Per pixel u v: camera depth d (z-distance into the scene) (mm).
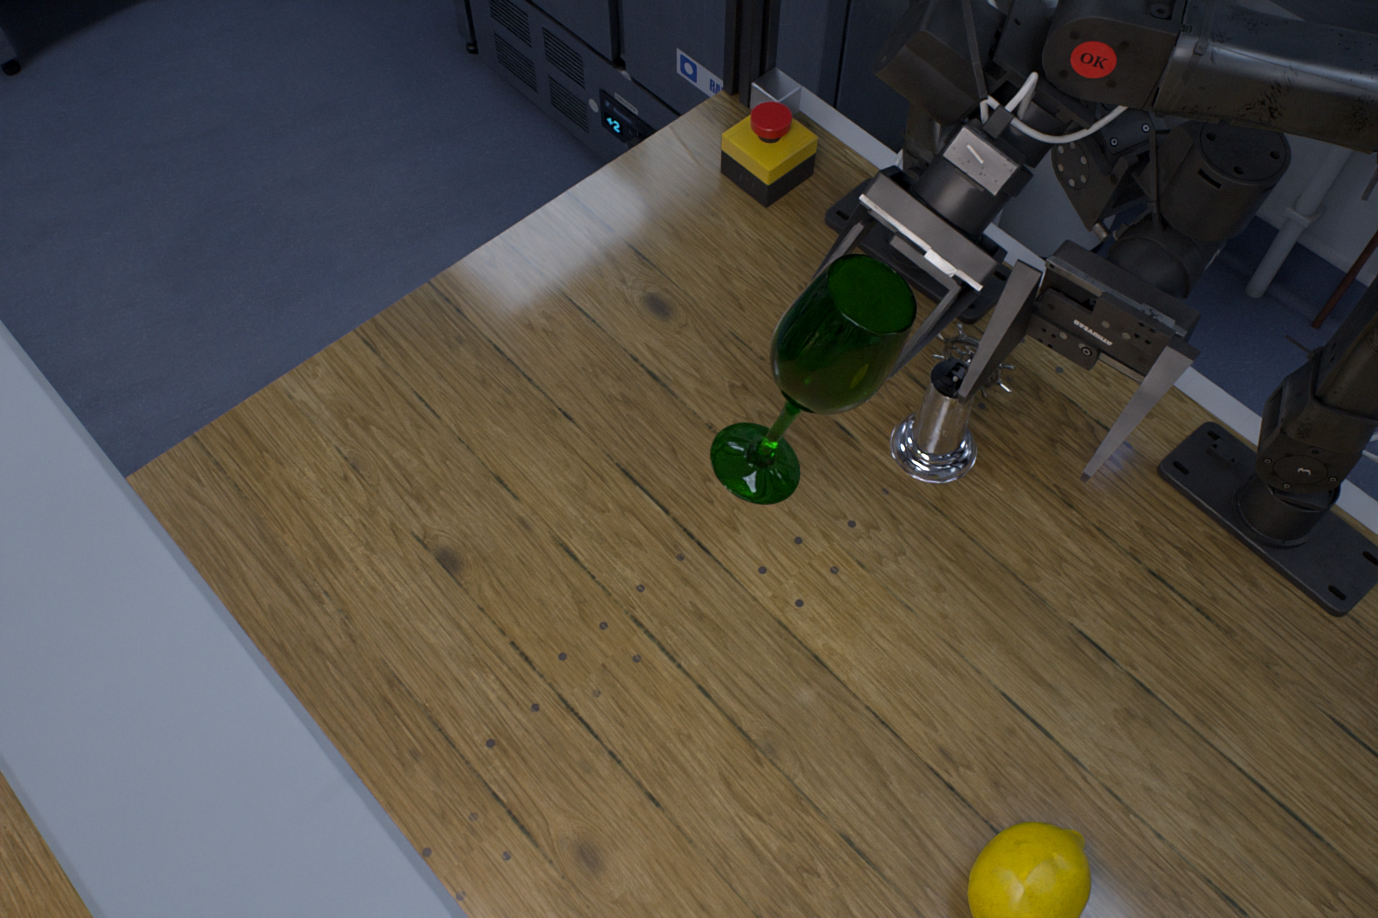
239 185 2438
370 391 1138
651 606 1024
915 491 1078
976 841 923
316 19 2688
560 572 1041
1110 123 858
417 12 2697
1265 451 951
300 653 1005
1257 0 1973
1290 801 937
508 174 2447
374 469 1094
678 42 1976
